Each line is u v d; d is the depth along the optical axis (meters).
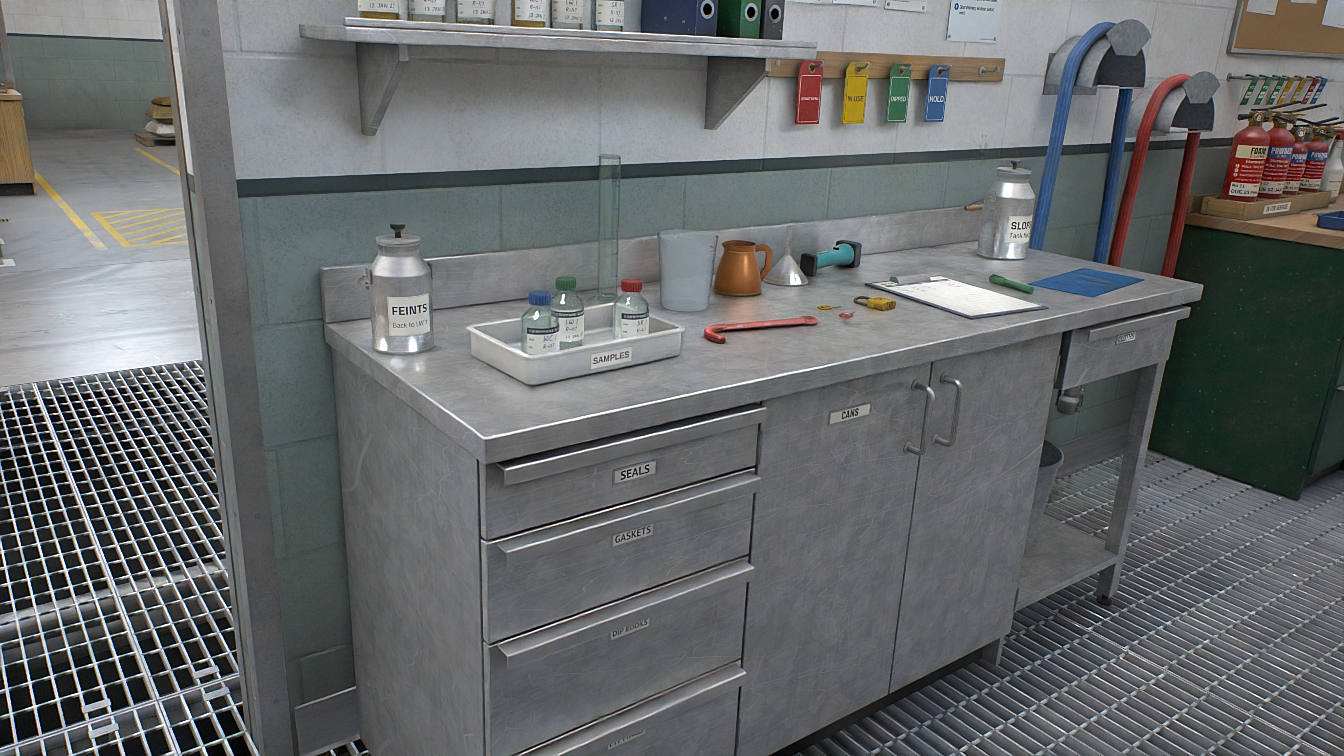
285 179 1.664
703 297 2.054
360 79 1.678
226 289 1.655
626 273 2.112
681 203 2.177
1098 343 2.213
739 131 2.217
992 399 2.022
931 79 2.497
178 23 1.527
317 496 1.860
